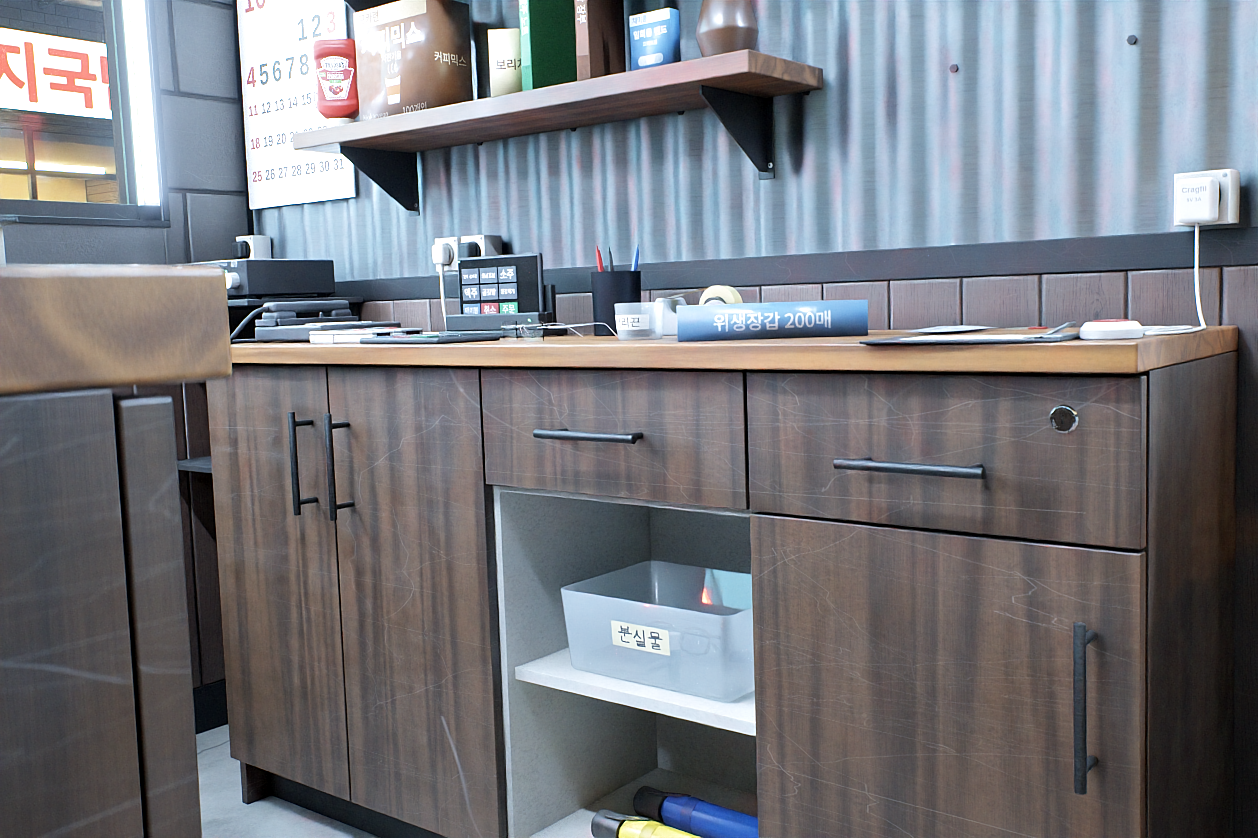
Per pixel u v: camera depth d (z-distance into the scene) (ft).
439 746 6.003
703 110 6.200
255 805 7.259
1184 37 4.731
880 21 5.547
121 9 8.055
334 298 7.791
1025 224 5.186
